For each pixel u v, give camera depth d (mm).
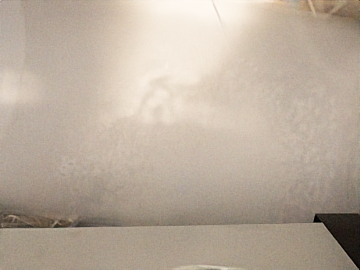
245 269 57
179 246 66
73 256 63
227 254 63
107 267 59
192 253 63
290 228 74
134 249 65
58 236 71
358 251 55
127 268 58
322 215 77
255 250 64
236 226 75
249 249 64
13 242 69
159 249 65
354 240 60
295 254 62
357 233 64
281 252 63
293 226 75
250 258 61
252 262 60
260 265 59
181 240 69
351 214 78
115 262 60
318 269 57
